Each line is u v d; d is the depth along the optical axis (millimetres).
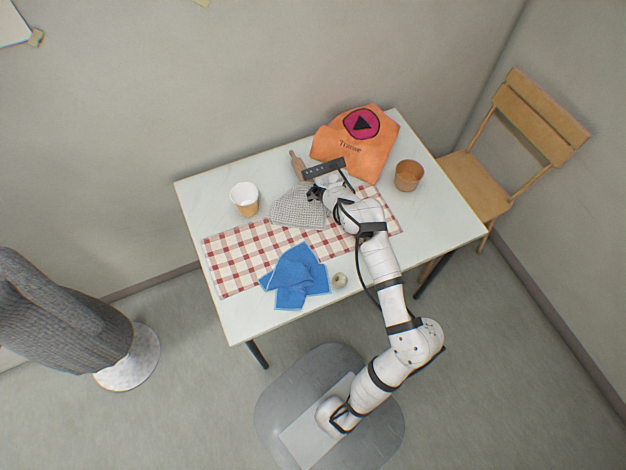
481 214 1594
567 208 1507
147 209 1403
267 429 1342
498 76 1583
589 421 1632
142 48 909
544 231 1664
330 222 1241
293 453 1300
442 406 1658
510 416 1640
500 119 1662
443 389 1691
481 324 1830
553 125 1343
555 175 1502
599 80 1205
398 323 815
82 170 1131
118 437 1585
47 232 1279
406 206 1276
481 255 2003
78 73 892
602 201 1353
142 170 1235
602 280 1474
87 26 817
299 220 1237
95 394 1662
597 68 1197
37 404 1638
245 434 1598
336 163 1045
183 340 1779
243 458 1557
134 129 1091
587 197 1404
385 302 836
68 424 1604
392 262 844
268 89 1180
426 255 1192
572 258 1574
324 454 1308
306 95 1269
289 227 1230
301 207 1248
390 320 830
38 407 1632
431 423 1626
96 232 1387
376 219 868
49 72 861
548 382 1707
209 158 1322
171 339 1780
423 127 1740
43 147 1012
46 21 775
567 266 1614
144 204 1374
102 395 1661
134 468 1533
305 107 1314
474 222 1251
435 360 1750
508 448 1582
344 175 975
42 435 1582
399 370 907
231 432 1601
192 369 1718
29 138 973
